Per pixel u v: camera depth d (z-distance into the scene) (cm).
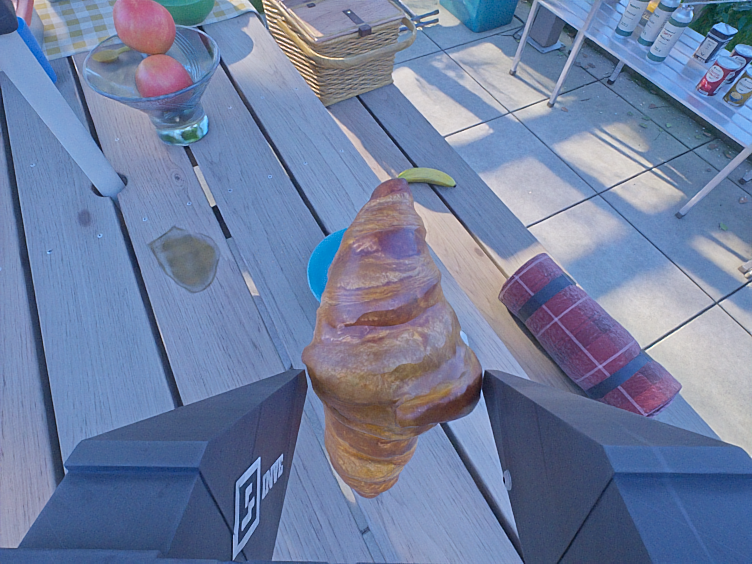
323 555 40.9
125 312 53.7
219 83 79.0
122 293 55.1
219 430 8.2
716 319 142.1
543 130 190.0
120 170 66.5
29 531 6.5
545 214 163.7
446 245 98.3
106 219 61.3
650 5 165.1
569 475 8.6
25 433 45.7
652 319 141.0
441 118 191.9
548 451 9.8
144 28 58.9
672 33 146.8
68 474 7.3
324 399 15.4
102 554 5.9
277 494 12.3
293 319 54.0
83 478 7.2
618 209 166.5
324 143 71.4
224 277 56.9
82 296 54.7
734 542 6.2
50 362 49.9
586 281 148.1
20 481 43.3
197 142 70.5
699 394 128.1
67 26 87.0
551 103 196.7
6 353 50.3
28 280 56.8
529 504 11.1
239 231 61.1
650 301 144.7
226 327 53.1
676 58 159.5
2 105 76.0
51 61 80.7
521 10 245.4
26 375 49.0
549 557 9.7
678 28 145.0
